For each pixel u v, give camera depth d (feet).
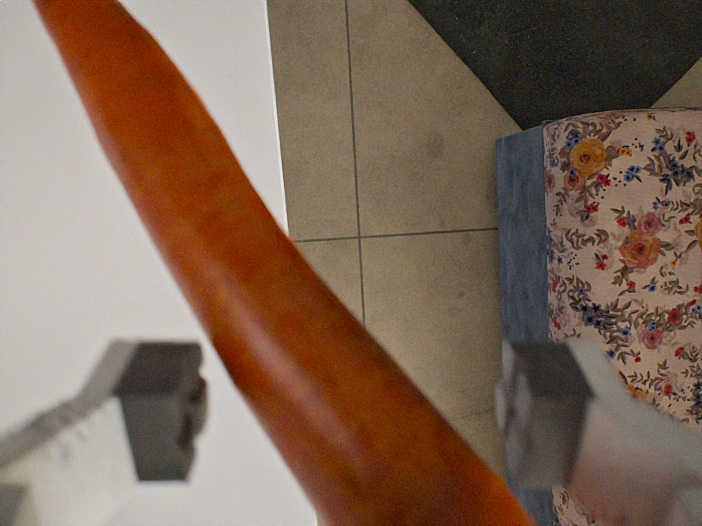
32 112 1.251
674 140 2.954
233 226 0.324
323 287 0.333
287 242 0.339
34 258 1.277
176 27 1.271
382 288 4.336
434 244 4.354
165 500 1.354
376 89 4.210
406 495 0.281
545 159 3.351
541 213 3.518
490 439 4.534
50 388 1.304
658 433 0.257
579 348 0.317
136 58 0.357
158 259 1.308
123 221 1.292
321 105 4.175
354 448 0.288
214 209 0.327
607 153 2.989
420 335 4.400
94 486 0.281
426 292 4.377
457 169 4.327
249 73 1.297
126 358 0.308
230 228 0.324
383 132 4.242
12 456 0.242
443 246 4.363
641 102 4.435
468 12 4.227
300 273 0.326
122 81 0.349
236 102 1.299
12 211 1.263
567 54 4.338
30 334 1.289
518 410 0.304
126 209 1.291
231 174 0.342
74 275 1.290
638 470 0.263
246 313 0.310
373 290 4.330
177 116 0.344
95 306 1.300
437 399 4.457
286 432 0.302
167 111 0.344
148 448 0.297
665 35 4.414
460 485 0.287
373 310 4.342
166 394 0.284
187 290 0.330
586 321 3.151
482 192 4.363
